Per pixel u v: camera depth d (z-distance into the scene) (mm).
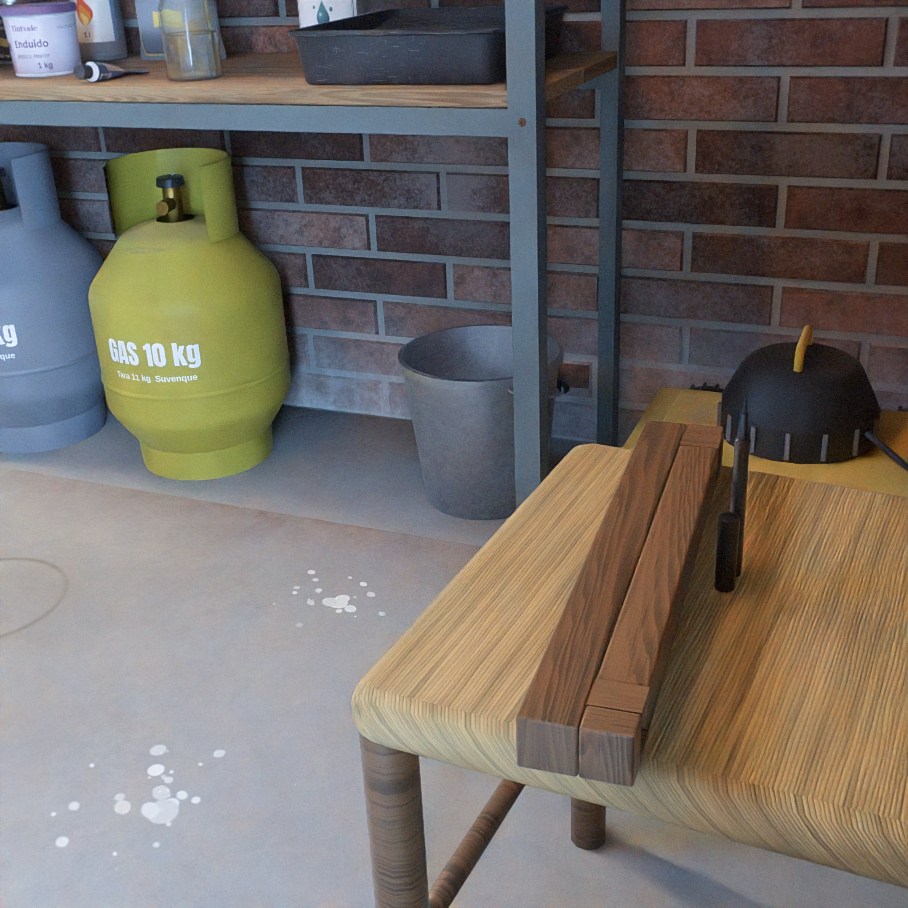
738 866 1056
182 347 1710
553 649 619
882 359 1670
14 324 1843
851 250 1624
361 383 2037
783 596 715
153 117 1509
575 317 1835
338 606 1489
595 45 1646
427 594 1506
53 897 1059
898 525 789
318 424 2035
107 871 1086
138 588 1553
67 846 1118
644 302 1773
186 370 1727
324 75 1422
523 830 1110
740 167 1638
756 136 1611
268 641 1423
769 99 1586
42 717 1305
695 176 1673
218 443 1816
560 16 1579
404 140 1818
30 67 1652
